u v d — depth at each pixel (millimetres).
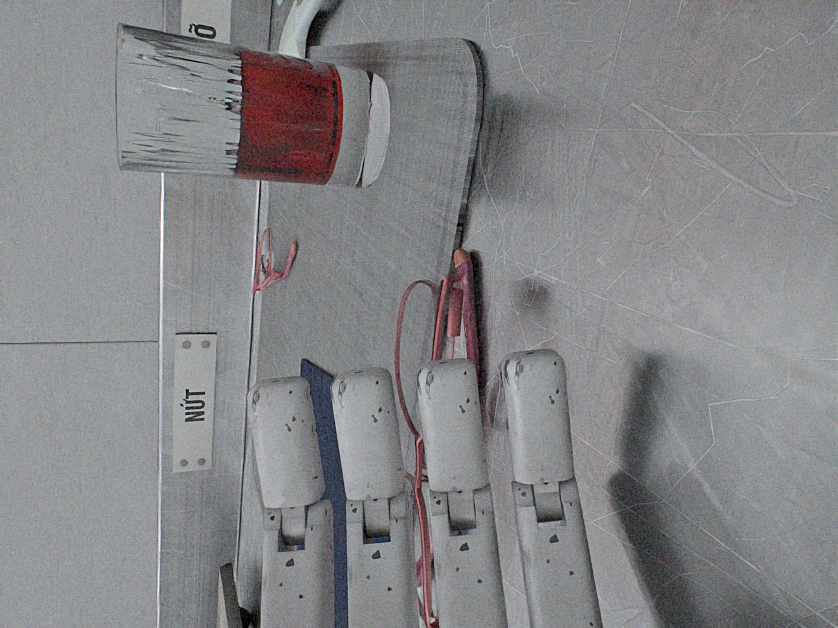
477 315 205
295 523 145
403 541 140
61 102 593
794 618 105
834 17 99
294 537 146
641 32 138
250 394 141
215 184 578
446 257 221
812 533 102
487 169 200
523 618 180
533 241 176
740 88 115
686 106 126
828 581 99
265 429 141
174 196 568
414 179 248
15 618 758
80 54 585
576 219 158
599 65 150
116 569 788
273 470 142
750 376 113
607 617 147
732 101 116
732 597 116
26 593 752
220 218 591
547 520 143
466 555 137
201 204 580
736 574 115
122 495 756
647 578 135
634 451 139
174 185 565
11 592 744
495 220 195
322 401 367
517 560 183
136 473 753
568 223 161
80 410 701
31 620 767
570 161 161
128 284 674
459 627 131
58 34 573
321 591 138
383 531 145
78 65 588
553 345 167
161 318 603
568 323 161
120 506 760
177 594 719
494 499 195
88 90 598
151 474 761
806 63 103
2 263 620
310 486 143
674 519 129
